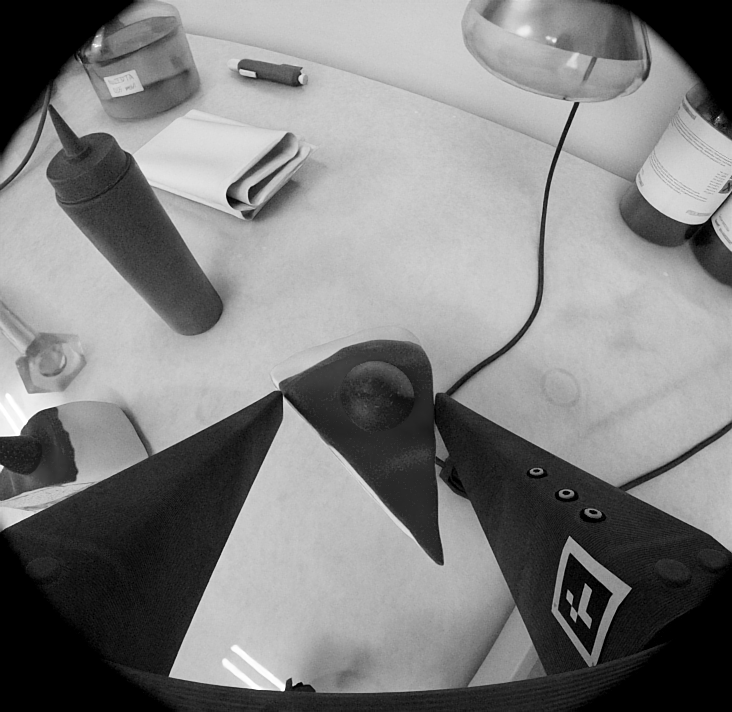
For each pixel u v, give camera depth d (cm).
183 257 26.2
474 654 21.6
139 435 28.1
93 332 32.4
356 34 51.0
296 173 42.3
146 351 31.5
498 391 30.0
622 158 43.8
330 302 34.0
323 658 21.5
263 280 35.1
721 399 29.6
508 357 31.5
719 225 33.1
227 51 58.8
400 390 10.2
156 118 48.9
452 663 21.4
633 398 29.7
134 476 5.8
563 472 6.5
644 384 30.3
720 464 26.9
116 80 42.5
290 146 35.6
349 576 23.9
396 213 39.3
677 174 31.0
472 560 24.3
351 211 39.4
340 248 37.0
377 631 22.3
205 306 30.5
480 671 19.8
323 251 36.8
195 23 64.8
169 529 5.1
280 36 58.2
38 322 32.9
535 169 43.2
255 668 21.1
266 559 24.3
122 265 23.1
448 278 35.3
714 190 29.7
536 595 5.4
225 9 58.6
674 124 29.8
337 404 13.0
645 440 28.1
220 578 23.6
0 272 36.1
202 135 38.0
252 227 38.3
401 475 12.7
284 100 50.1
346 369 13.7
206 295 30.2
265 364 31.0
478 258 36.5
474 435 9.2
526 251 37.0
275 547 24.6
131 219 20.8
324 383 13.4
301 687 17.1
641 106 37.7
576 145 46.2
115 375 30.4
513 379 30.5
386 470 12.6
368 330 17.9
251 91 51.5
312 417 12.8
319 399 13.1
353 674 21.1
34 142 43.6
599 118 41.8
